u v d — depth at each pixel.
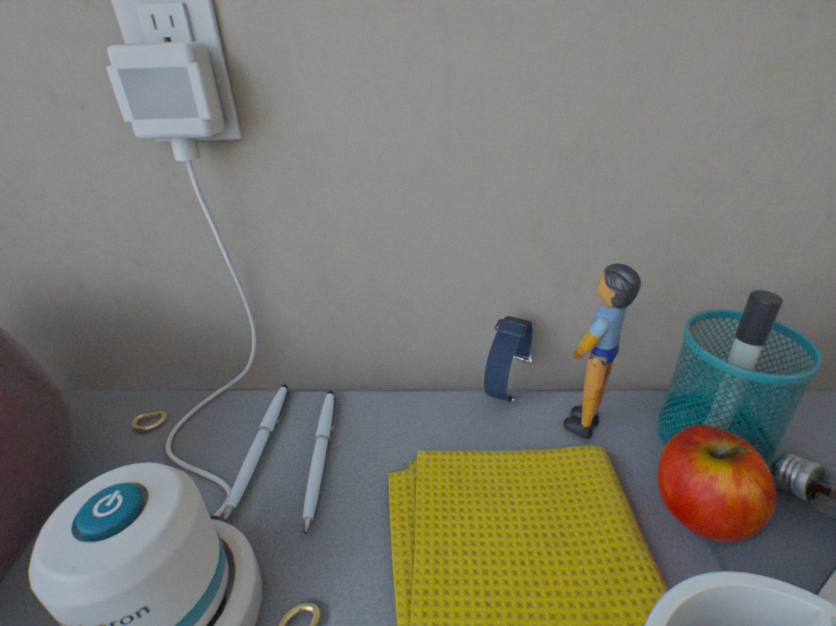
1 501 0.284
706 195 0.372
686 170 0.363
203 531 0.234
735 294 0.417
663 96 0.337
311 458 0.368
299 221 0.397
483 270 0.414
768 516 0.272
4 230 0.411
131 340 0.469
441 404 0.417
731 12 0.310
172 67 0.304
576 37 0.320
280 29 0.325
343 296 0.433
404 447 0.375
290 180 0.379
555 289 0.421
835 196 0.369
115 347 0.474
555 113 0.346
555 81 0.335
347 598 0.276
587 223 0.388
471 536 0.295
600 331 0.314
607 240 0.395
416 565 0.279
